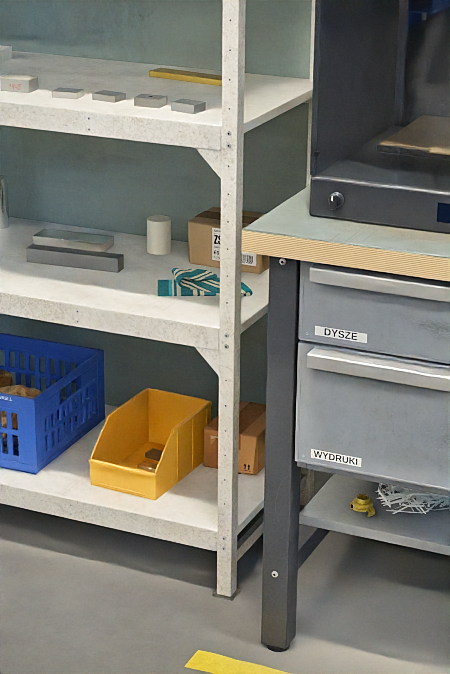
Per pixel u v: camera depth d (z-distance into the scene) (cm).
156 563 309.3
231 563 294.1
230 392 281.7
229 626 287.3
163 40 314.4
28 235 330.2
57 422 319.0
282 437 263.8
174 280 302.1
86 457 322.7
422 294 240.5
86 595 297.3
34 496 308.2
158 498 305.3
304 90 293.7
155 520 297.9
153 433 328.5
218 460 287.5
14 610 291.8
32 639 282.3
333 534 321.7
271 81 301.4
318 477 331.9
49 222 339.8
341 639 283.5
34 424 309.6
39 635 283.6
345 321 251.3
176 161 322.1
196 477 314.3
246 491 308.6
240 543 300.8
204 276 303.1
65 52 324.5
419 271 239.2
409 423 252.5
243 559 311.3
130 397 345.9
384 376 247.8
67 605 293.7
